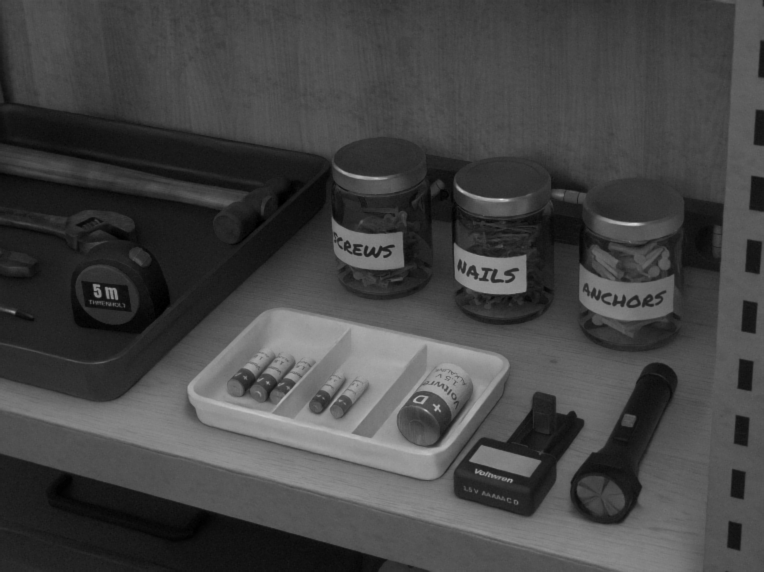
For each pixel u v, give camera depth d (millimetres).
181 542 1528
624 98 1416
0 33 1686
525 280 1314
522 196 1284
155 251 1461
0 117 1658
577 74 1425
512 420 1224
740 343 954
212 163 1573
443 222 1487
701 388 1247
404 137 1532
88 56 1650
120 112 1666
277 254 1452
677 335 1311
